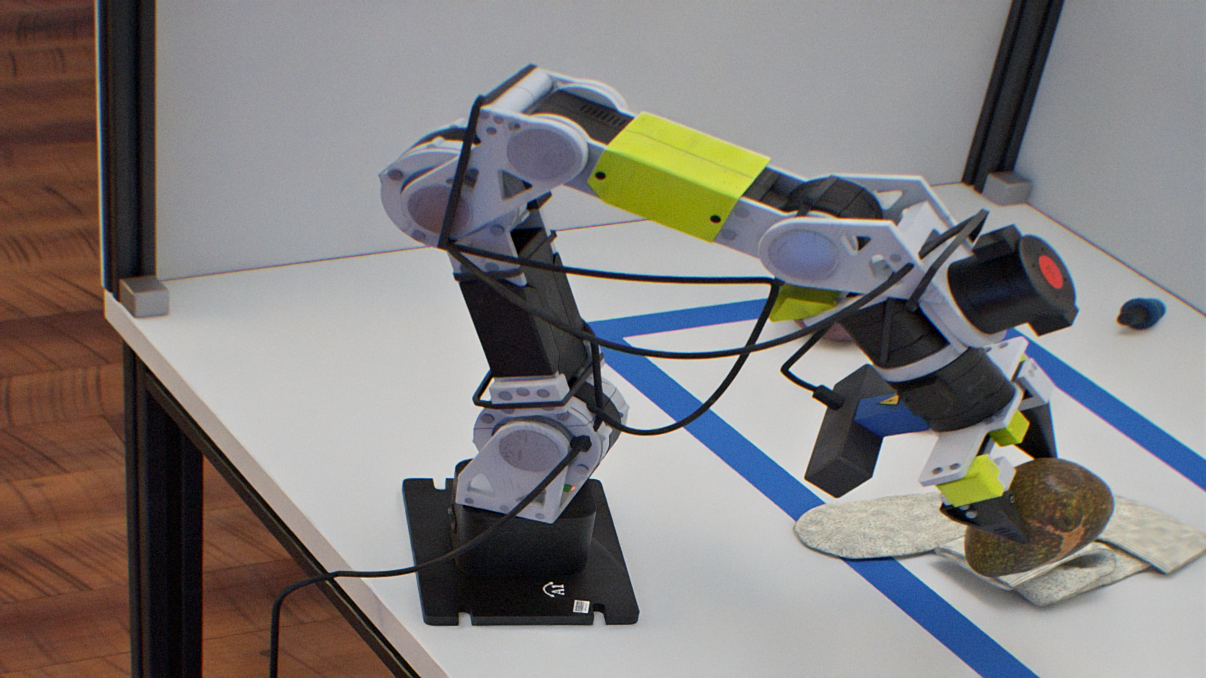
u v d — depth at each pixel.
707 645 1.483
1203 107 1.855
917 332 1.312
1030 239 1.280
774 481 1.652
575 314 1.423
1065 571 1.543
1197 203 1.897
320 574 1.609
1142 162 1.937
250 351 1.740
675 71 1.875
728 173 1.285
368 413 1.680
